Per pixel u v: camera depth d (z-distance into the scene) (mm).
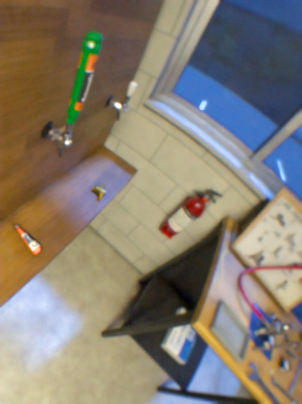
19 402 1092
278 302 495
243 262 600
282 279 478
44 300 1421
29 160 613
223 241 651
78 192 861
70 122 470
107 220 1517
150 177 1035
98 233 1683
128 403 1051
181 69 642
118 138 1057
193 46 536
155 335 1057
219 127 655
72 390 1123
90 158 974
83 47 312
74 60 404
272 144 474
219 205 764
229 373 1047
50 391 1125
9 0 214
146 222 1228
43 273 1517
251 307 473
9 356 1237
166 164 911
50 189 863
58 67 393
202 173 768
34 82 386
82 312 1379
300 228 414
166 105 772
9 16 237
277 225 478
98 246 1631
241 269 585
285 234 459
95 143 916
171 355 983
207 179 760
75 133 694
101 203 838
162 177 971
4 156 514
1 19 235
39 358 1231
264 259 528
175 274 1149
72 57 392
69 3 266
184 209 871
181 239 1060
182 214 887
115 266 1548
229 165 619
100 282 1485
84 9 294
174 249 1139
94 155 988
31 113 458
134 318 1116
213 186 749
